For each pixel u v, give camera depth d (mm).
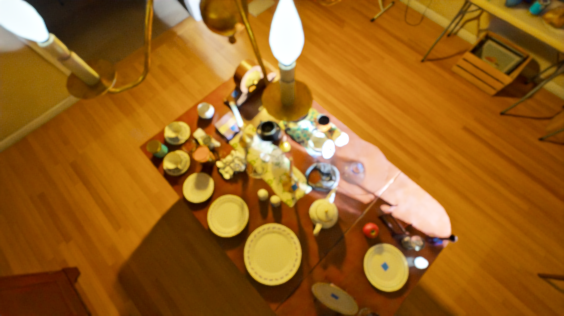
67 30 2724
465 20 2432
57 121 2317
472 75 2386
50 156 2192
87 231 1955
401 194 1248
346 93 2354
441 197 1986
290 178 1113
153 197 2040
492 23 2287
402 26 2634
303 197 1253
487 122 2212
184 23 2713
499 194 1984
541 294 1732
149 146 1275
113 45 2632
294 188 1255
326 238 1181
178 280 1816
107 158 2172
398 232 1147
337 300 1020
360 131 2209
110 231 1951
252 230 1202
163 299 1774
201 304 1758
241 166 1298
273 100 368
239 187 1279
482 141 2149
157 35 2668
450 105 2282
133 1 2861
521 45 2239
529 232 1878
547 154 2093
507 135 2163
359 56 2506
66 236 1945
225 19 457
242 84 1326
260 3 2788
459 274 1788
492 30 2324
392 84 2378
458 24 2502
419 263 1074
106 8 2831
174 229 1945
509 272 1785
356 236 1181
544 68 2230
